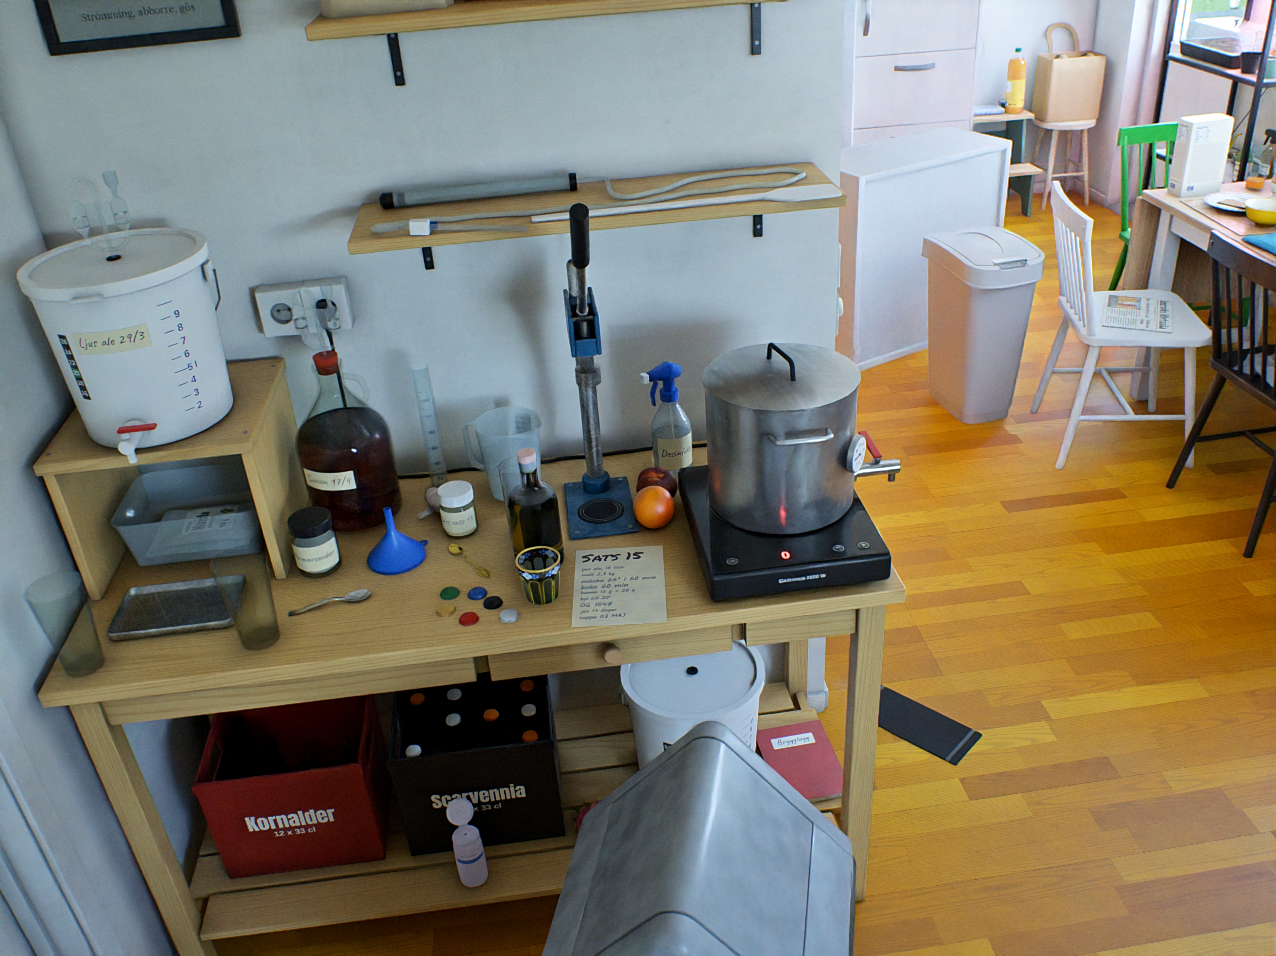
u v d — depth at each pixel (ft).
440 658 5.463
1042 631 9.174
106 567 6.060
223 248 6.193
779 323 6.852
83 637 5.664
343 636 5.547
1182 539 10.193
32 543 5.536
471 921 7.018
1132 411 11.222
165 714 5.595
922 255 12.265
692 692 6.711
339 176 6.075
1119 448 11.724
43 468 5.483
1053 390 12.999
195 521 6.354
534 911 7.058
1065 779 7.742
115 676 5.370
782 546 5.650
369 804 6.592
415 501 6.666
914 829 7.448
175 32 5.550
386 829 6.998
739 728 6.697
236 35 5.594
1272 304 14.762
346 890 6.654
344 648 5.461
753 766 4.513
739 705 6.561
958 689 8.627
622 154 6.209
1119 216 18.462
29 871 5.274
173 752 7.115
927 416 12.620
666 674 6.870
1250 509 10.554
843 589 5.636
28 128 5.741
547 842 6.894
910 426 12.435
